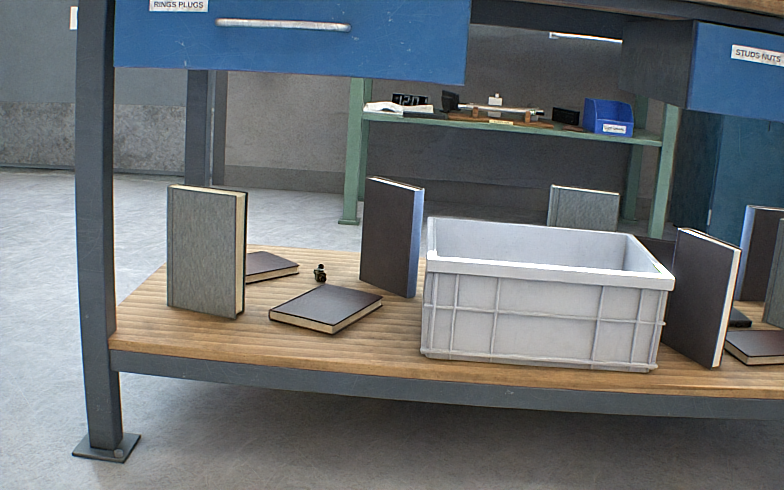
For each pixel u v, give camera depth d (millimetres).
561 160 3578
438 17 1123
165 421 1493
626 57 1534
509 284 1288
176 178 3771
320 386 1300
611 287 1282
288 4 1126
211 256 1415
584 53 3445
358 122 3017
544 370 1308
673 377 1306
